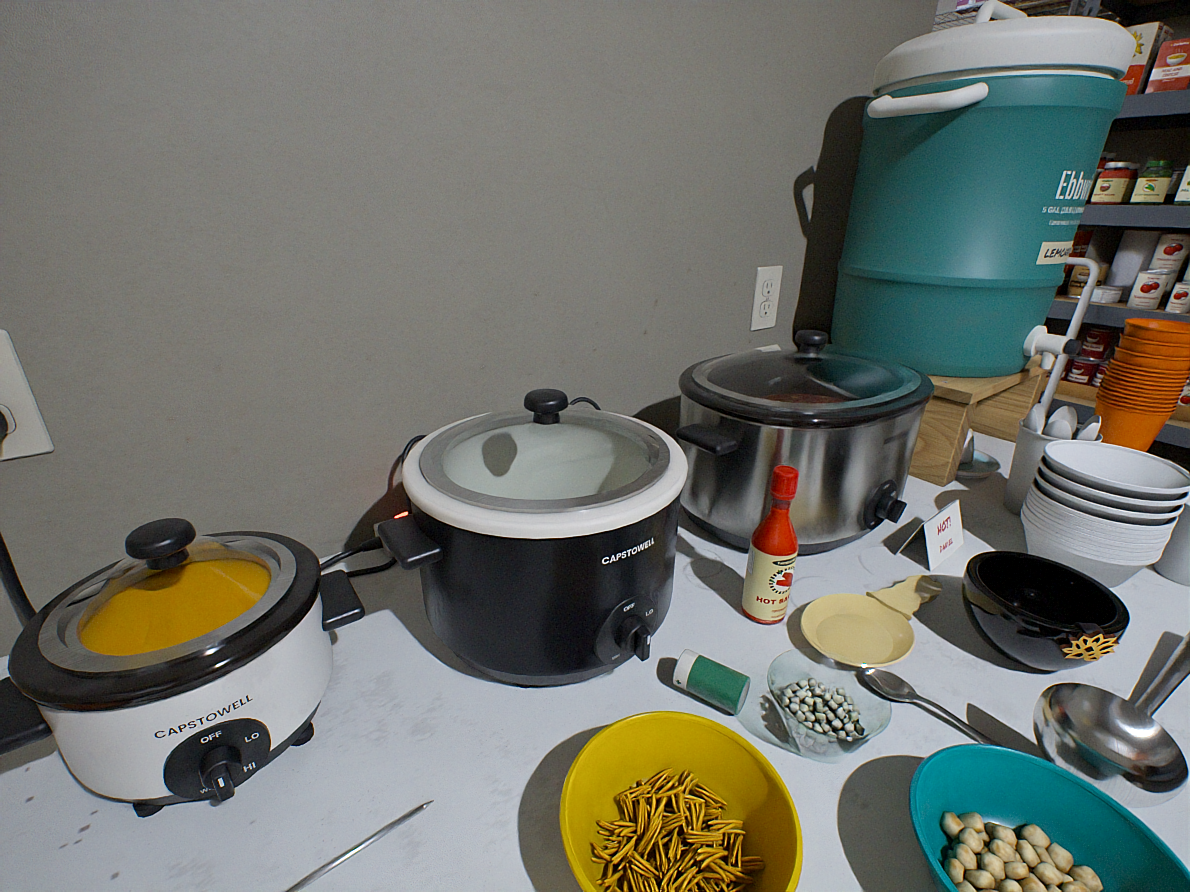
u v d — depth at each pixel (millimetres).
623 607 480
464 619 481
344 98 574
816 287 1144
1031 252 810
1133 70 1765
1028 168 766
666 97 794
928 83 796
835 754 458
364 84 580
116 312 525
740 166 917
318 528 704
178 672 356
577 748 460
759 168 943
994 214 792
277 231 577
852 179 1097
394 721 481
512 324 769
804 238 1071
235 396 604
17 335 491
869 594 614
